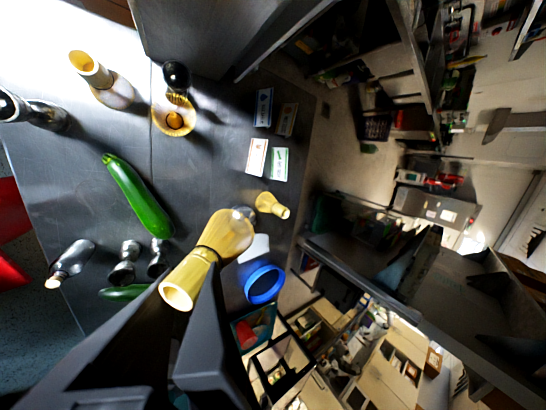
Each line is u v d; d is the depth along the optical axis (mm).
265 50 201
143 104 240
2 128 157
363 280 1327
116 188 255
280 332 2272
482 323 909
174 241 352
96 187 236
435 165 3812
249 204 448
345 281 1569
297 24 147
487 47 1132
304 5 135
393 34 786
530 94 1481
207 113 309
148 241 316
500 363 665
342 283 1551
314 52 1100
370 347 2678
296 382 1124
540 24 736
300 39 987
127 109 230
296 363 1958
